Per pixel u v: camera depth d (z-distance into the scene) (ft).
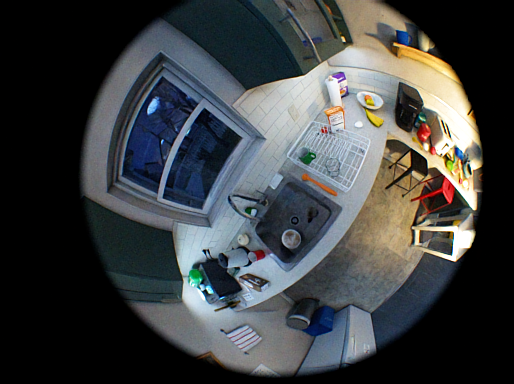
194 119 1.166
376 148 1.639
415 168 1.396
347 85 2.219
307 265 1.546
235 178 1.988
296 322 1.236
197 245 1.784
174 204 1.384
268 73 0.776
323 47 0.512
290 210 2.777
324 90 2.395
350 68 1.553
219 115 1.435
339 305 1.860
